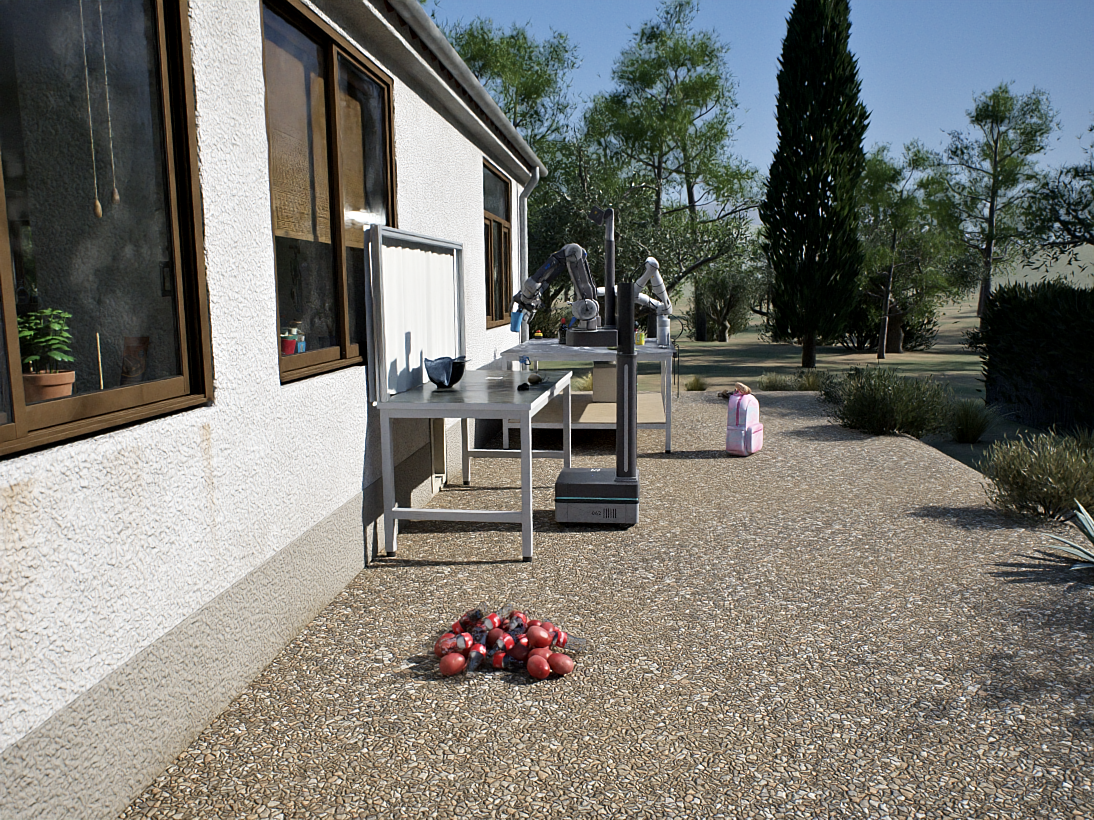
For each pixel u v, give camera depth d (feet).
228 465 8.360
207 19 7.913
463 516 12.720
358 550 12.185
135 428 6.927
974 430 28.315
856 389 23.458
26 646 5.602
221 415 8.213
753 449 20.377
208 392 8.021
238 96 8.528
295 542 9.942
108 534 6.475
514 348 22.518
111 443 6.506
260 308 9.058
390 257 13.442
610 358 20.744
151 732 7.011
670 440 20.858
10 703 5.466
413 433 15.219
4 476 5.402
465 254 19.729
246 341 8.737
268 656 9.228
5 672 5.420
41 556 5.742
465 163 19.684
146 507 6.972
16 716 5.520
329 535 11.036
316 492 10.650
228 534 8.367
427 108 16.136
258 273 9.001
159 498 7.159
